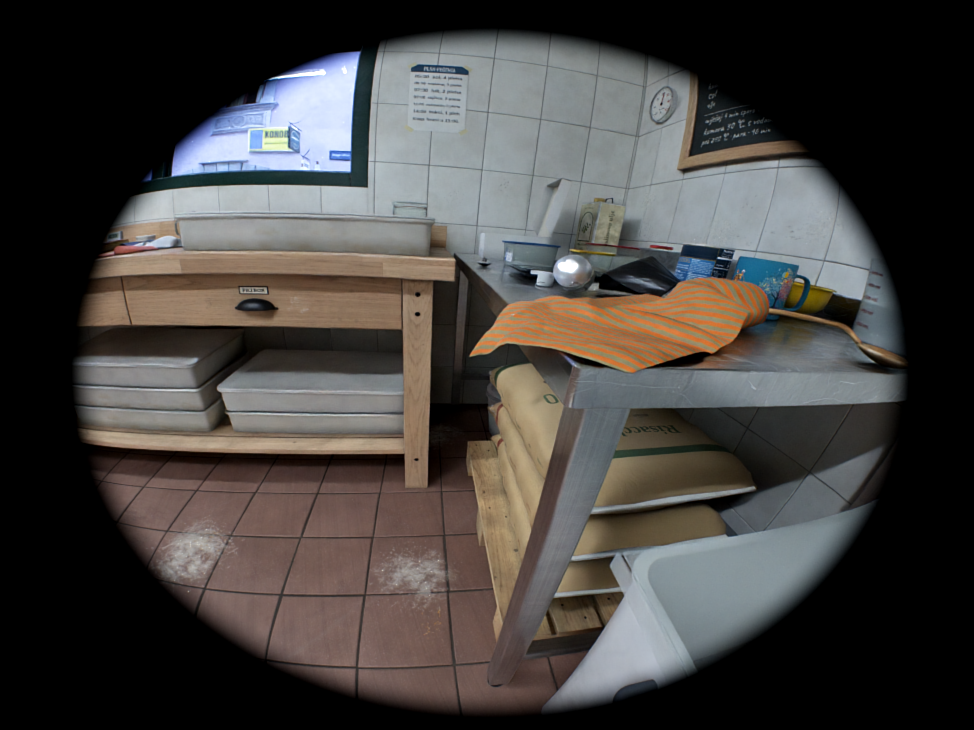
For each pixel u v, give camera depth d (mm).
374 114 1176
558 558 371
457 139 1263
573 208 1451
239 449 1054
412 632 737
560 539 353
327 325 900
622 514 669
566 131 1293
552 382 270
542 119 1262
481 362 1754
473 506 1162
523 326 317
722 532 694
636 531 654
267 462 1270
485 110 1221
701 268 578
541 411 781
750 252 859
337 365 1297
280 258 756
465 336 1674
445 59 1102
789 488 734
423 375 1007
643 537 655
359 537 996
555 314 370
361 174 1278
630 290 619
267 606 745
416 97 1163
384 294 882
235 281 810
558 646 553
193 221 712
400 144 1244
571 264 509
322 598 793
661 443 668
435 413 1742
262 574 830
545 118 1260
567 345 254
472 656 693
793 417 742
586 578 697
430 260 808
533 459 741
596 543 639
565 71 1171
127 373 972
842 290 625
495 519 974
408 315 915
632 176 1400
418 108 1185
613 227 1330
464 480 1284
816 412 687
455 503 1169
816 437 682
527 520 828
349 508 1101
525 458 853
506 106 1221
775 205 766
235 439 1094
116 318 795
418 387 1024
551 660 692
